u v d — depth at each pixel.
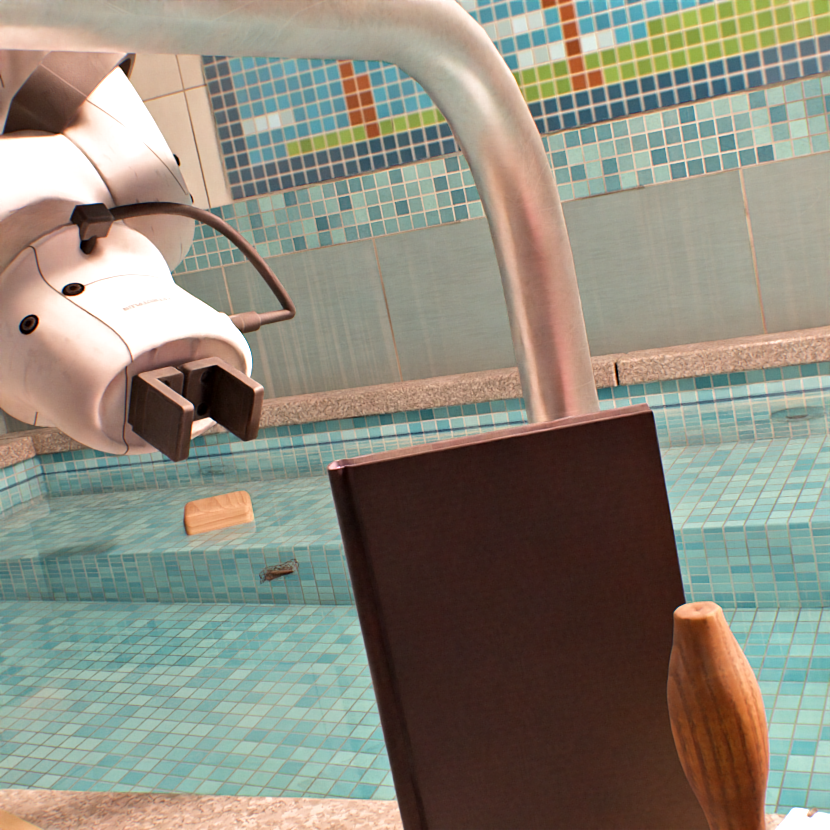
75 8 0.332
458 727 0.437
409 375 2.101
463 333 2.043
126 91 0.495
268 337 2.198
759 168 1.797
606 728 0.434
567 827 0.441
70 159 0.473
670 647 0.429
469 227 1.999
